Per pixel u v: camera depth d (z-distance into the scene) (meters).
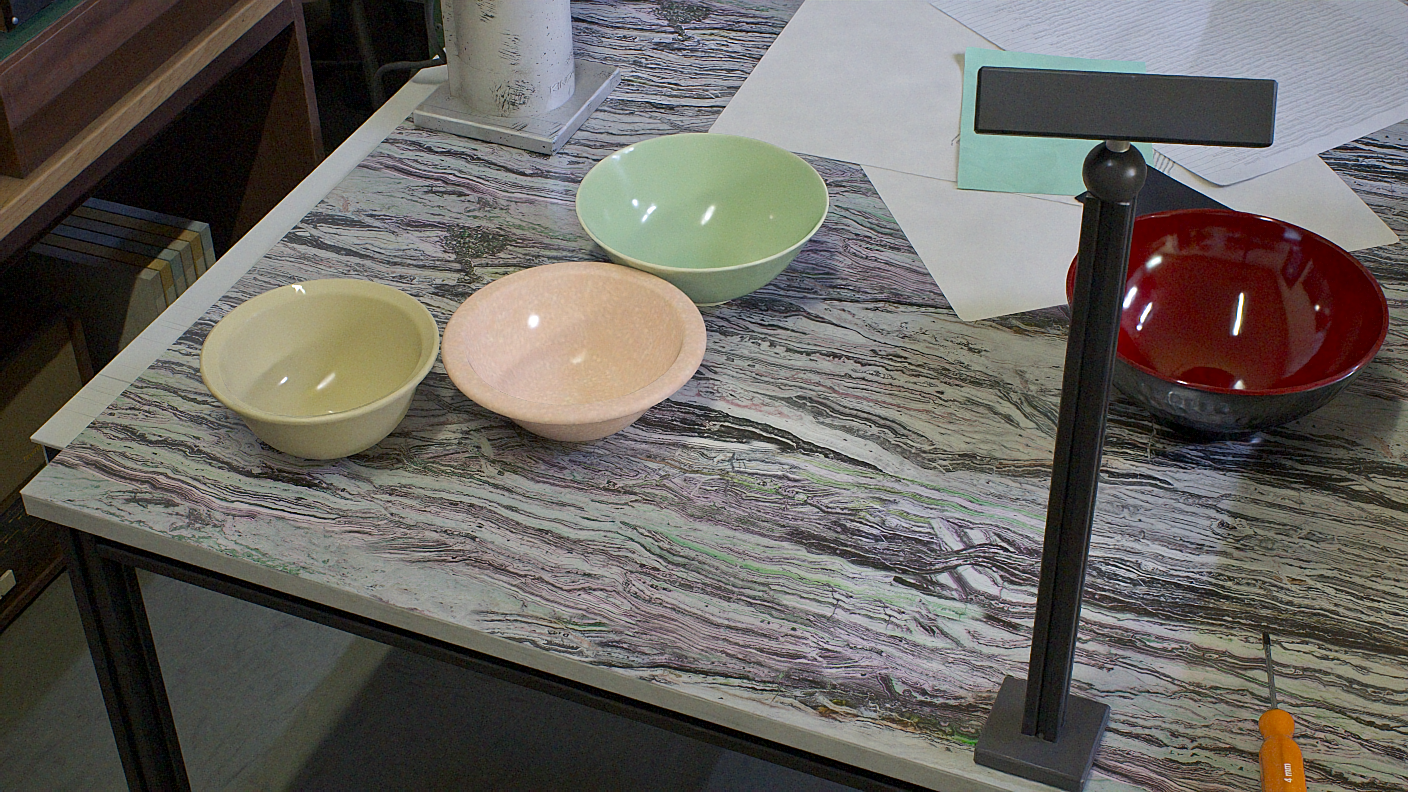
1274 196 1.543
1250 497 1.276
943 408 1.349
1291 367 1.343
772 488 1.288
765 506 1.275
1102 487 1.285
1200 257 1.385
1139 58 1.708
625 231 1.462
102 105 2.183
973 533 1.253
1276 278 1.371
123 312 2.567
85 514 1.279
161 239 2.582
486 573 1.230
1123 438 1.323
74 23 2.109
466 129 1.618
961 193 1.551
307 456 1.291
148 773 1.450
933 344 1.404
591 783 2.234
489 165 1.591
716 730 1.180
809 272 1.473
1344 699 1.142
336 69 3.073
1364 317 1.310
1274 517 1.261
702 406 1.353
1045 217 1.524
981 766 1.107
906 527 1.258
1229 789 1.092
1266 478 1.290
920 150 1.599
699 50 1.730
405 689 2.347
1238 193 1.547
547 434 1.299
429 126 1.631
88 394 1.376
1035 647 1.067
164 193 2.803
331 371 1.365
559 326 1.379
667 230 1.483
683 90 1.678
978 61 1.702
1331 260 1.344
